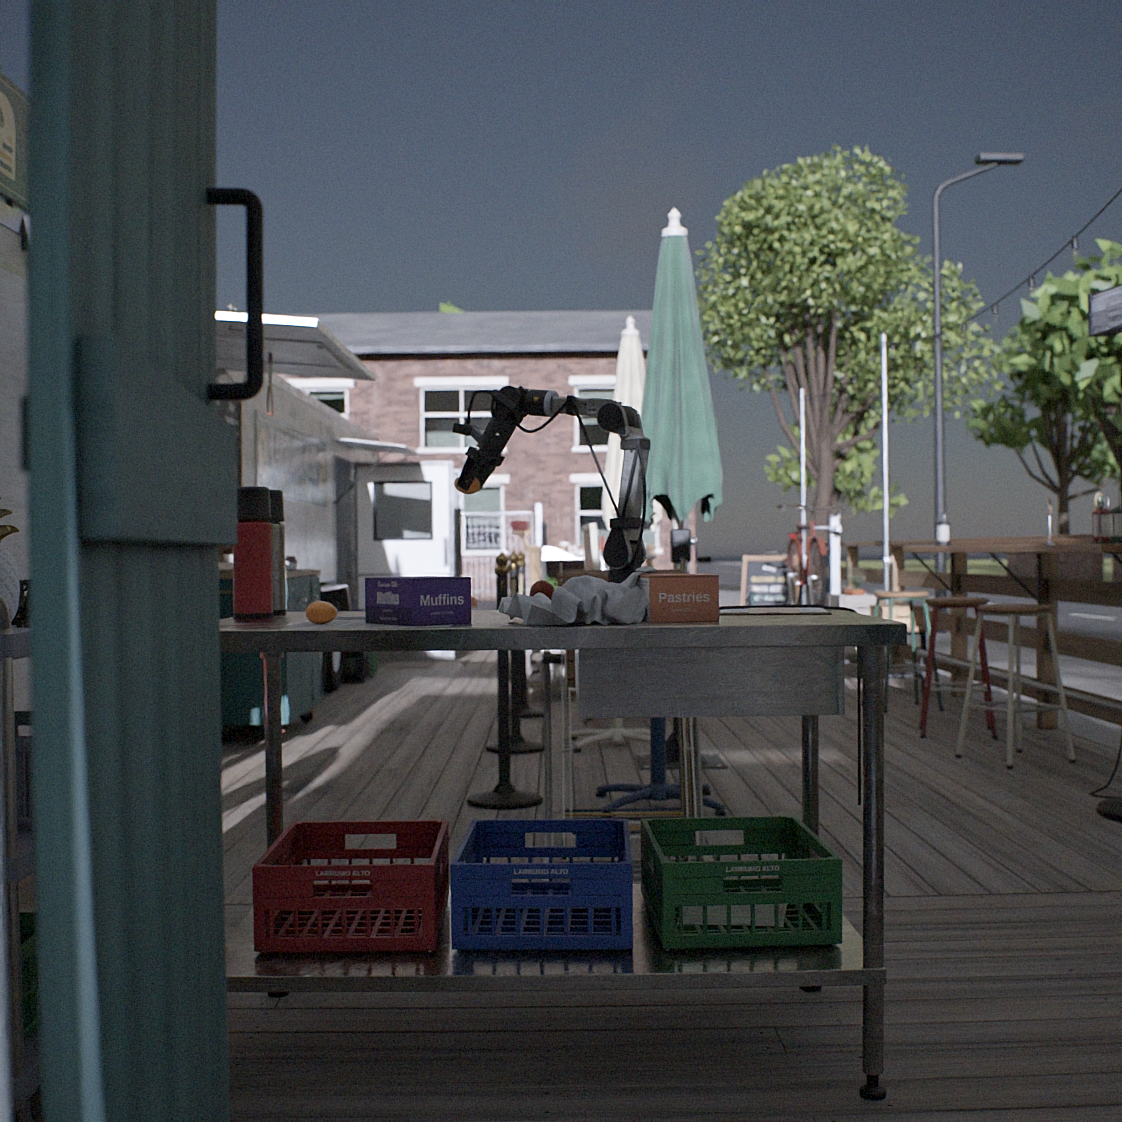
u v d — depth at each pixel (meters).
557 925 2.656
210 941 1.167
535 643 2.309
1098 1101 2.314
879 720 2.347
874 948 2.349
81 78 0.707
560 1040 2.670
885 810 5.012
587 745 6.773
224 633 2.306
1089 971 3.041
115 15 0.797
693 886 2.461
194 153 1.121
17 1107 2.036
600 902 2.460
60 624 0.682
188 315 1.087
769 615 2.625
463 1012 2.840
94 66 0.738
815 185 18.322
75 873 0.684
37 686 0.680
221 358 5.912
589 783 5.661
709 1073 2.489
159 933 0.920
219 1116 1.195
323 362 5.818
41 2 0.678
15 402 4.158
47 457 0.680
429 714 8.137
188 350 1.087
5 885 2.033
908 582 9.991
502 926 2.583
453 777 5.847
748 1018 2.782
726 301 20.059
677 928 2.576
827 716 7.824
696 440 6.058
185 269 1.072
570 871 2.461
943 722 7.483
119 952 0.784
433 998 2.932
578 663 2.464
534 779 5.775
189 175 1.093
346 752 6.604
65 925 0.683
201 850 1.125
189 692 1.075
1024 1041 2.613
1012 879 3.914
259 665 6.843
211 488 1.074
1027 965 3.098
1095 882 3.853
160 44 0.952
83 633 0.709
